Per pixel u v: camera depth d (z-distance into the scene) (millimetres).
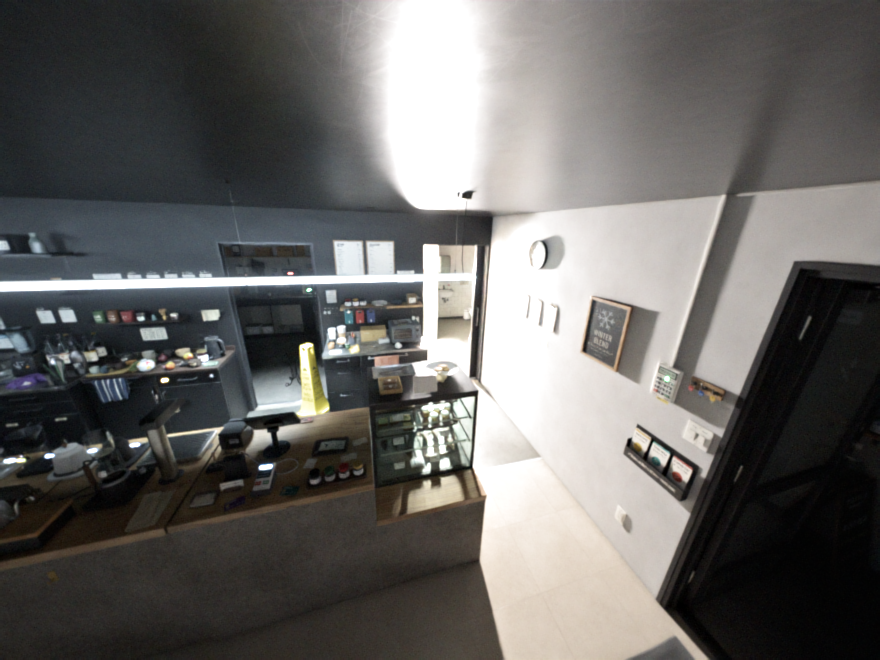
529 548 2079
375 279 1502
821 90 385
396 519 1648
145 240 2751
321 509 1495
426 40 303
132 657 1481
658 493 1743
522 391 3206
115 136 663
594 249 2094
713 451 1447
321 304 3381
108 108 502
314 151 751
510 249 3256
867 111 444
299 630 1627
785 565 2010
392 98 438
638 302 1787
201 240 2871
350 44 313
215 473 1566
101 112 521
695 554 1622
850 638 1648
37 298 2667
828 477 1712
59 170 1116
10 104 495
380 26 284
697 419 1508
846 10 250
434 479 1896
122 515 1328
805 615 1745
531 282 2897
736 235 1303
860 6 246
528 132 572
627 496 1959
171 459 1503
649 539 1821
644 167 839
